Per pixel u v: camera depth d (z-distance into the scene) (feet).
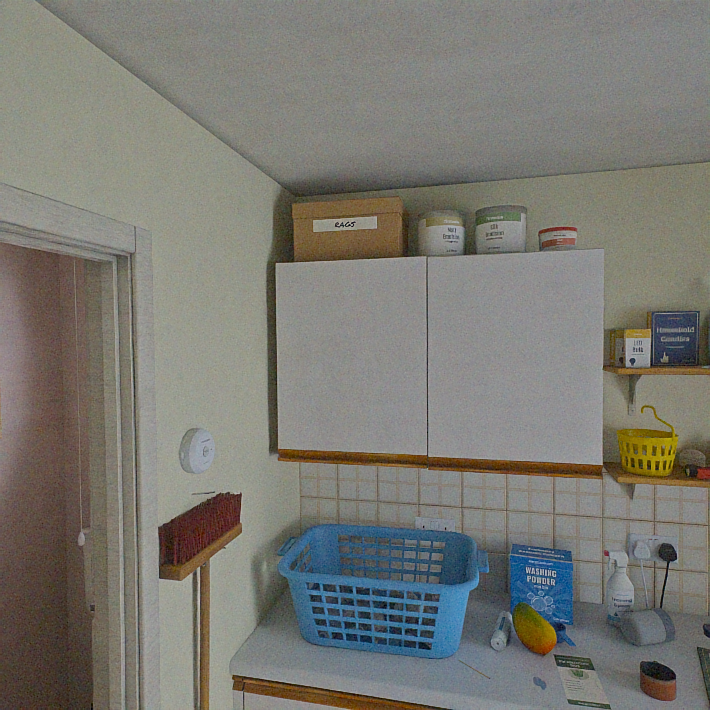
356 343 5.515
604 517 5.954
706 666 4.853
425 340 5.339
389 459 5.503
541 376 5.083
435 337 5.314
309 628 5.176
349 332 5.529
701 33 3.246
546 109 4.248
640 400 5.838
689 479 5.188
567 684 4.616
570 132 4.726
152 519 3.762
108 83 3.410
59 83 3.025
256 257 5.556
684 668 4.850
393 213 5.538
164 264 3.977
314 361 5.634
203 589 4.310
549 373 5.064
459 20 3.060
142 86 3.741
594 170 5.800
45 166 2.924
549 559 5.592
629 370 5.225
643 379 5.823
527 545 5.969
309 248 5.759
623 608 5.491
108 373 3.607
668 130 4.727
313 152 5.139
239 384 5.172
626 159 5.464
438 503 6.397
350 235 5.650
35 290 7.225
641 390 5.832
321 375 5.621
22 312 7.026
